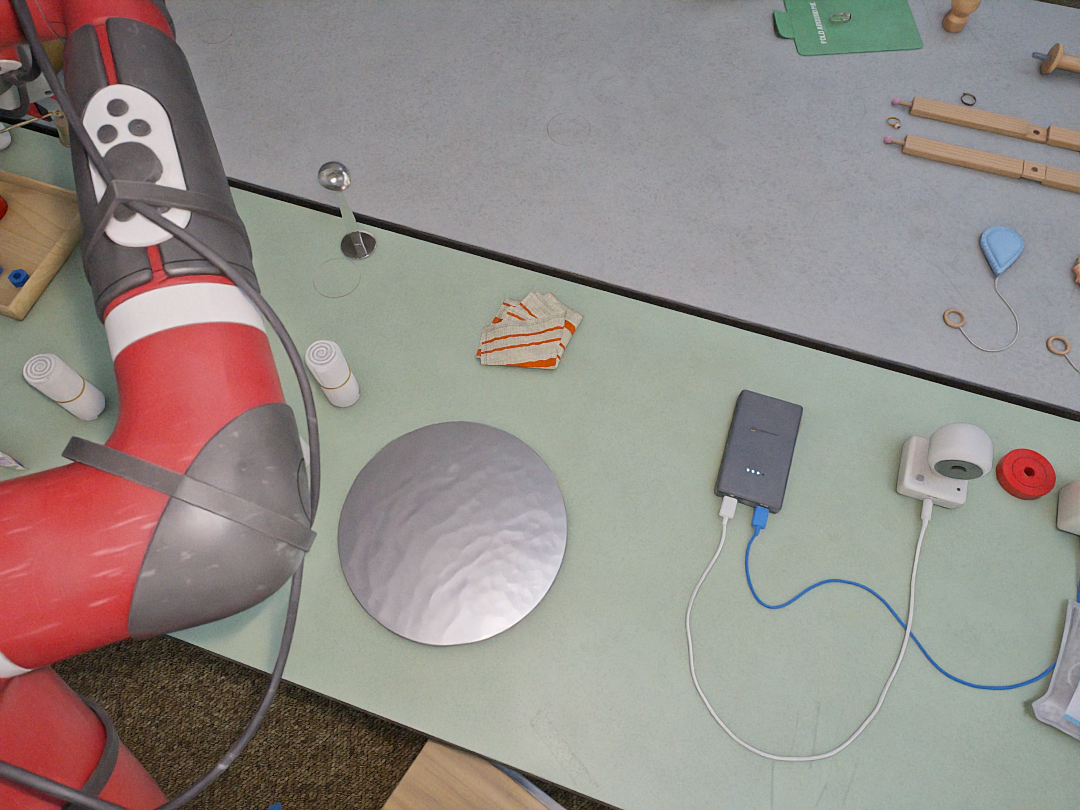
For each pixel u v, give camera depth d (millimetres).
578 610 882
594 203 1128
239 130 1200
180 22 1304
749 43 1261
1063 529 903
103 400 992
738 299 1054
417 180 1152
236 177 1160
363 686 851
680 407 987
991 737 820
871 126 1181
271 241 1109
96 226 446
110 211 437
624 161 1161
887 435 966
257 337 467
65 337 1047
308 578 903
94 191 461
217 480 410
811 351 1018
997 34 1258
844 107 1198
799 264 1077
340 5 1315
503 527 914
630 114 1200
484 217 1121
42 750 455
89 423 992
